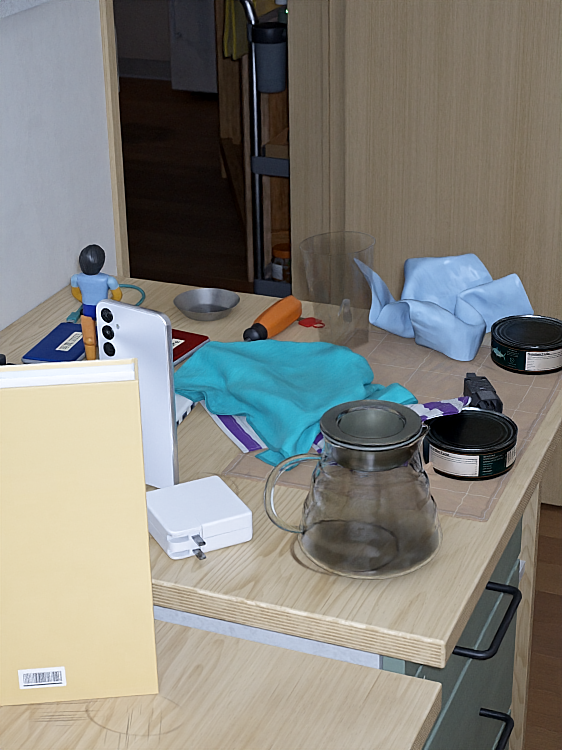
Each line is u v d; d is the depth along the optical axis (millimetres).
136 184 4627
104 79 1788
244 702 1058
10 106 1603
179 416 1415
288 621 1134
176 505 1221
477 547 1207
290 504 1277
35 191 1677
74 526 1004
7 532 1000
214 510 1212
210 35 5429
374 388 1449
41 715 1048
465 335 1522
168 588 1167
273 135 3693
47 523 1001
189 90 5553
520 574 1694
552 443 1390
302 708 1050
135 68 5935
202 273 3895
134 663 1055
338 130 2634
